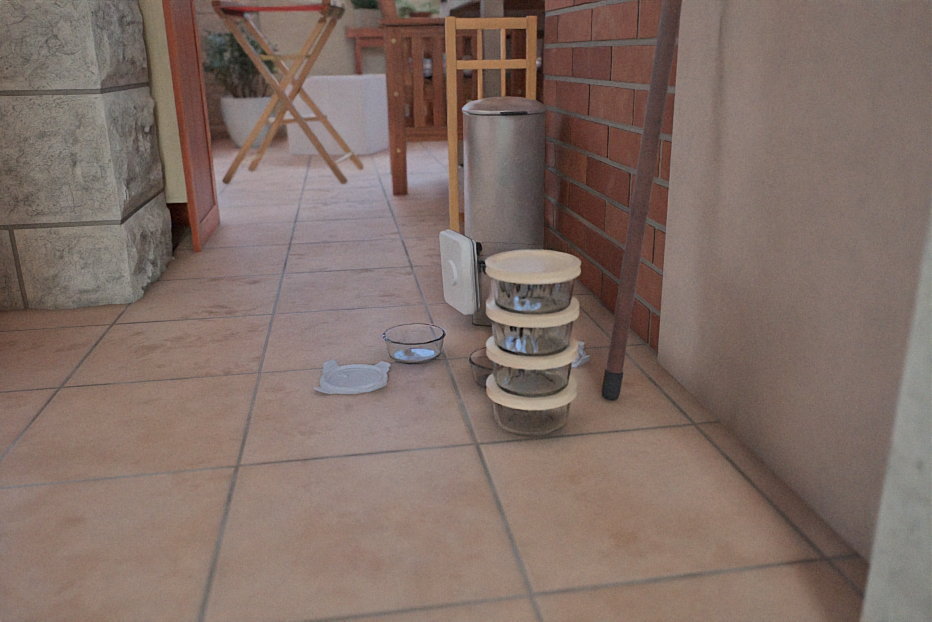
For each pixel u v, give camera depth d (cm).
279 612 75.4
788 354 93.9
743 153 101.4
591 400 120.2
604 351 139.7
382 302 169.2
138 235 175.2
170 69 200.1
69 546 86.1
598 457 103.3
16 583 80.2
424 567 81.7
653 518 89.7
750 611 74.6
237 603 76.8
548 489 95.9
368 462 102.9
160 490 97.0
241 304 169.3
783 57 91.0
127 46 176.0
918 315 57.6
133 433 111.8
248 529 88.7
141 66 186.7
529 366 103.8
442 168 364.9
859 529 82.6
